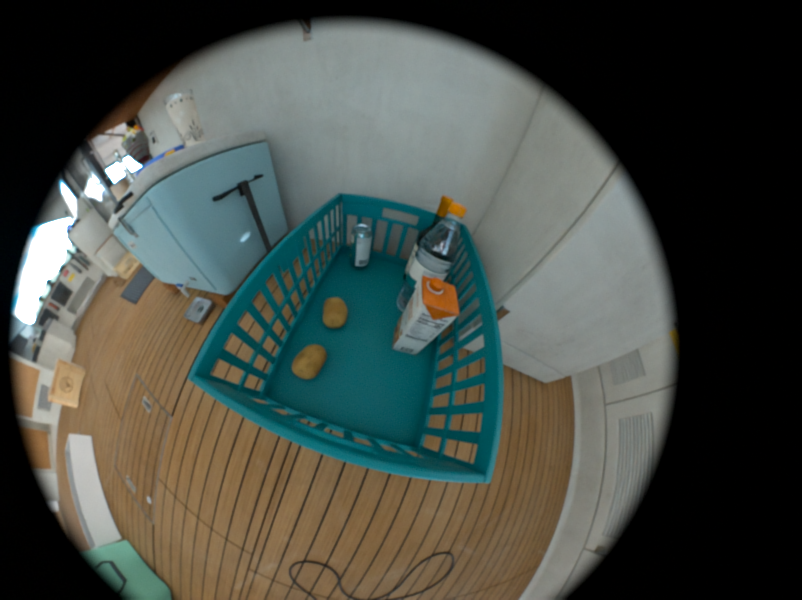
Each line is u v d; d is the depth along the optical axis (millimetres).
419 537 228
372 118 168
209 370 181
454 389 259
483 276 227
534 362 318
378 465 125
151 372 387
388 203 352
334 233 447
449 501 264
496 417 137
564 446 252
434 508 261
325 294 484
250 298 225
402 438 330
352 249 453
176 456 288
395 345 389
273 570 176
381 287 496
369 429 340
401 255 580
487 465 117
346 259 551
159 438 302
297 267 553
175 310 498
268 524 245
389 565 193
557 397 340
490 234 277
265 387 352
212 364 185
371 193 389
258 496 276
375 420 348
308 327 439
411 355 408
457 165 214
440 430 253
